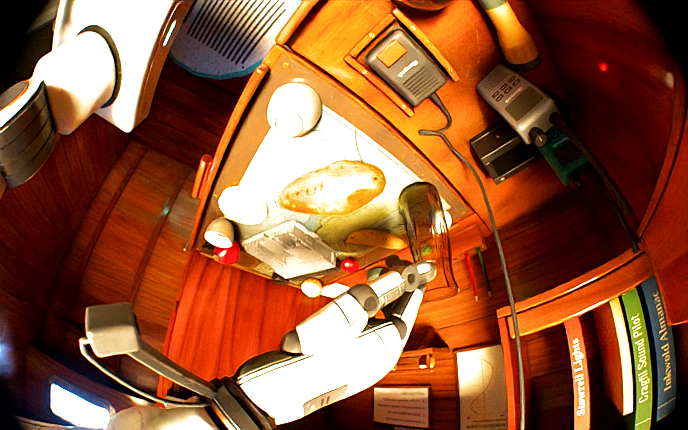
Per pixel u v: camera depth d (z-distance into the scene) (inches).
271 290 31.91
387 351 6.37
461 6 5.87
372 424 21.82
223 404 4.18
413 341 23.97
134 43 5.71
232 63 25.57
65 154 17.79
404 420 19.36
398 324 7.03
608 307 6.16
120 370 27.08
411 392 20.68
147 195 46.01
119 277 35.69
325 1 6.44
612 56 2.20
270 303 30.89
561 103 7.21
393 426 19.86
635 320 4.16
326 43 8.27
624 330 4.59
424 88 9.06
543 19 4.52
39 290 15.16
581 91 5.92
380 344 6.30
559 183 14.08
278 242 20.94
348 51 8.62
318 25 7.47
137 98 9.00
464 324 20.06
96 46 4.04
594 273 6.74
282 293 32.91
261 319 28.88
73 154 20.33
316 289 29.28
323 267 24.15
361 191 12.52
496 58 7.68
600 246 11.12
